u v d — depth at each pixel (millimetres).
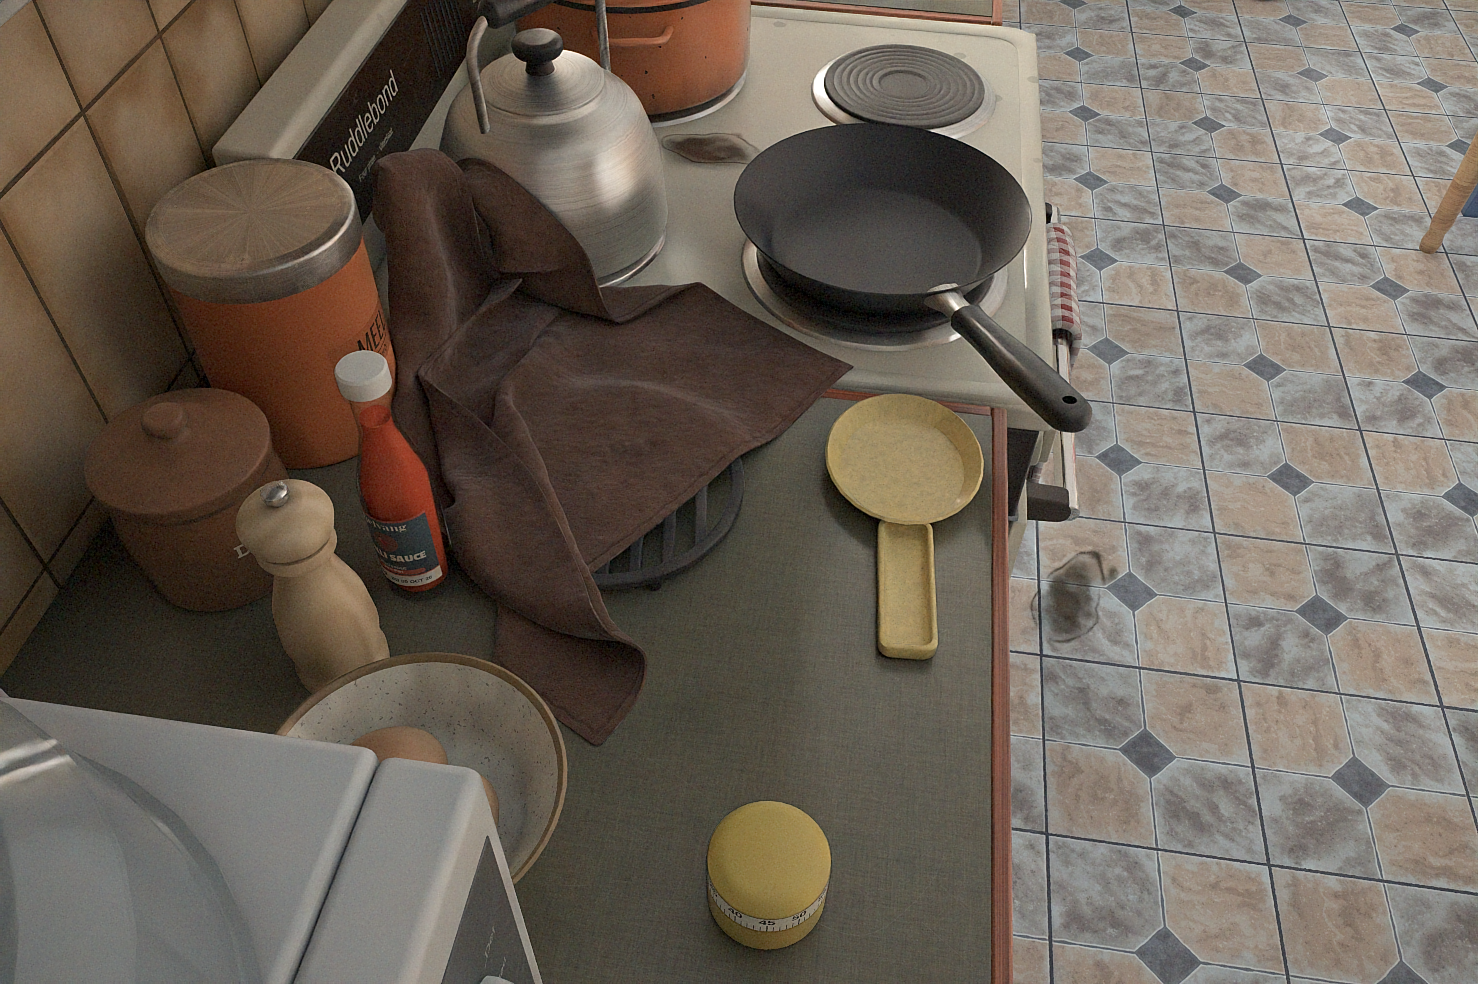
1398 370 2268
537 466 771
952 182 1013
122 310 775
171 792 358
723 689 702
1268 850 1603
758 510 798
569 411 830
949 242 985
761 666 714
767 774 665
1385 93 2972
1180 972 1491
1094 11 3240
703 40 1080
